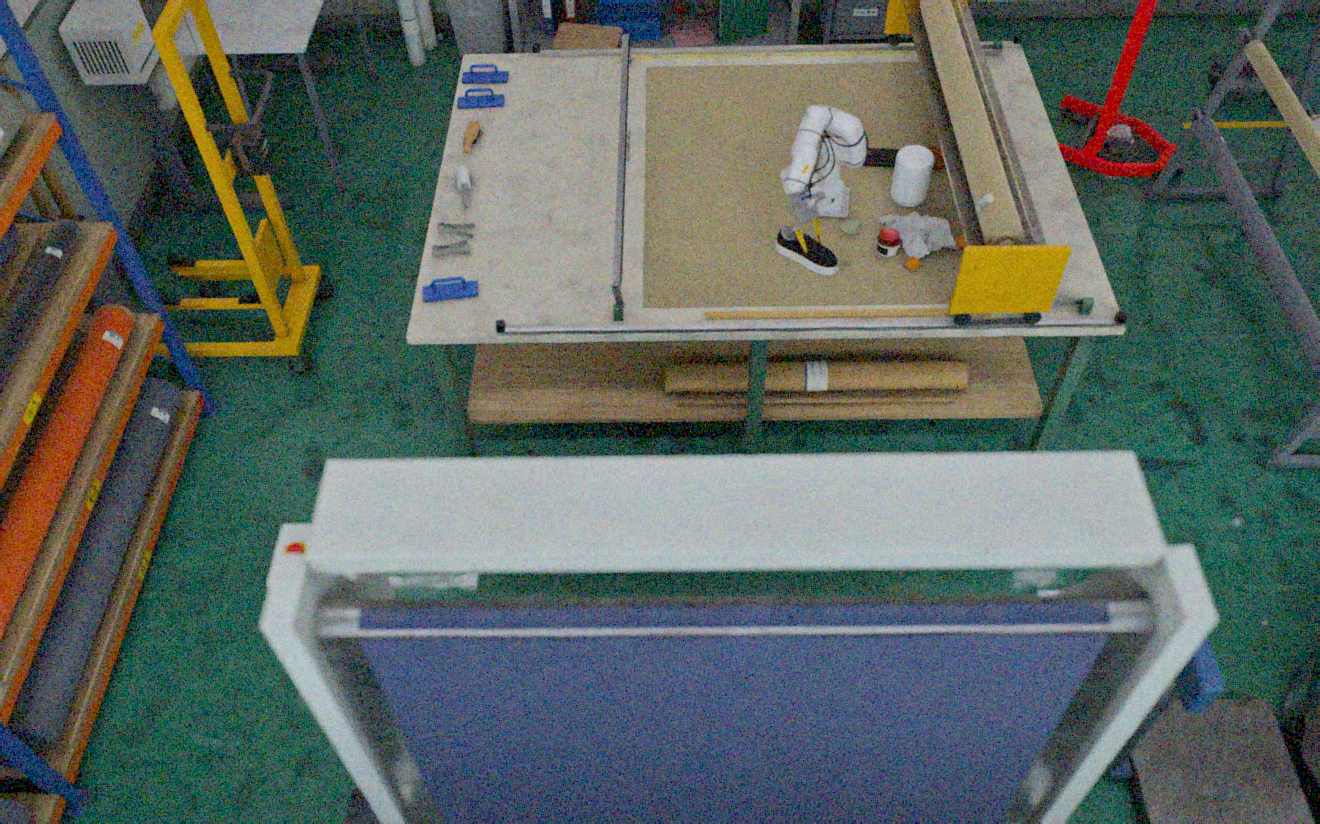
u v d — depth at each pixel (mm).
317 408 4771
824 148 4029
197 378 4619
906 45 4884
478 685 2361
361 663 2294
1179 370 4783
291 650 2160
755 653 2246
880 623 2179
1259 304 5023
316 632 2209
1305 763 3561
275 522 4396
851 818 2928
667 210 4239
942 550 2130
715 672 2309
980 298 3691
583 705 2430
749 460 2279
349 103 6198
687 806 2871
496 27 6298
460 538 2175
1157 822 3483
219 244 5467
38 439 3895
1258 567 4151
